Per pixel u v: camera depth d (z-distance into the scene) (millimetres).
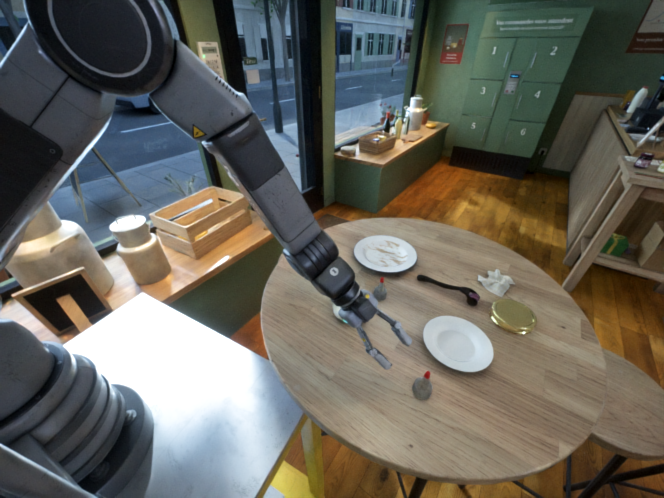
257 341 1731
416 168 3647
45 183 224
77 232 1108
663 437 654
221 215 1558
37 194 227
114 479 420
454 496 1125
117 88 200
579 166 3308
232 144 254
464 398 458
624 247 1865
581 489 1138
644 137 1884
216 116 237
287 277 703
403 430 421
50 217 1082
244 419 524
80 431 378
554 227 2800
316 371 499
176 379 588
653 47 2899
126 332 686
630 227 2067
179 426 514
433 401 455
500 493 1131
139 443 460
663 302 1970
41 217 1049
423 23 3708
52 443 345
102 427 412
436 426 425
